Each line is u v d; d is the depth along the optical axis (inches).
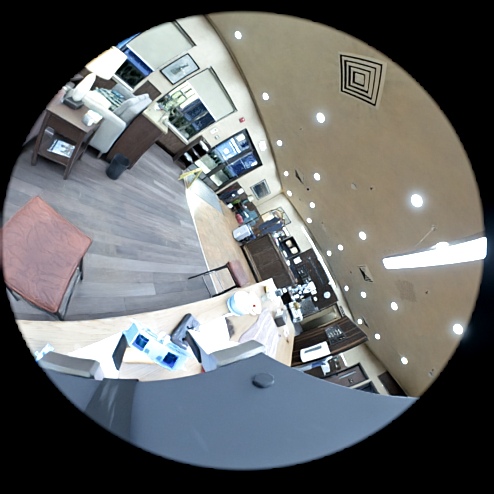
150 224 58.79
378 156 32.78
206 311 17.34
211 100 79.61
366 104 19.84
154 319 10.19
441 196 12.82
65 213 20.56
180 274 62.14
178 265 64.11
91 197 31.54
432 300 21.27
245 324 23.87
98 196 34.80
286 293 151.79
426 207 20.79
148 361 6.08
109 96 25.16
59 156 13.90
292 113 64.32
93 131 19.04
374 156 34.86
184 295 56.97
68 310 13.85
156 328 9.76
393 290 55.09
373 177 42.88
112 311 25.75
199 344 2.39
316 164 88.06
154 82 43.16
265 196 259.20
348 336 84.83
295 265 226.50
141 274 42.57
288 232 243.17
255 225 272.95
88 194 30.33
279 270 149.83
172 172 104.89
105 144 31.83
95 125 17.48
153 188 71.89
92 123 16.17
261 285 46.65
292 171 147.96
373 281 80.98
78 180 26.06
